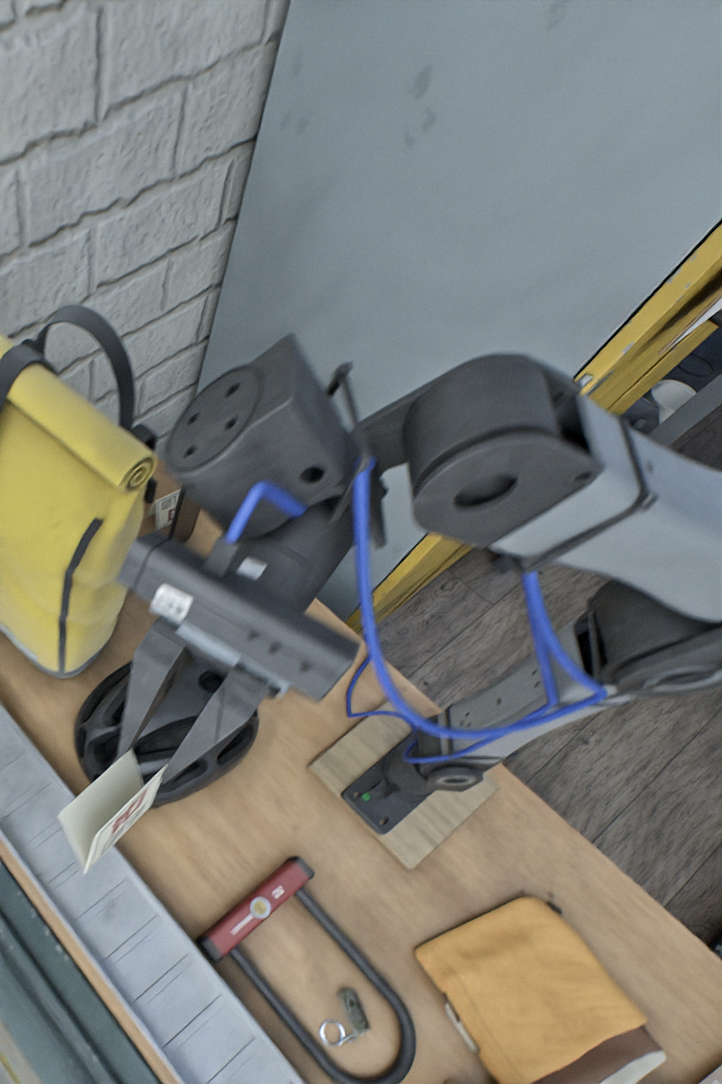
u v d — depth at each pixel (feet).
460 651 4.560
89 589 1.744
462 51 1.472
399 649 4.576
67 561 1.583
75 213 1.818
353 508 0.855
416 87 1.584
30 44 1.401
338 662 0.760
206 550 2.781
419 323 1.930
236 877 2.206
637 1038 1.895
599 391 1.866
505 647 4.566
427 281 1.839
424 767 1.947
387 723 2.393
